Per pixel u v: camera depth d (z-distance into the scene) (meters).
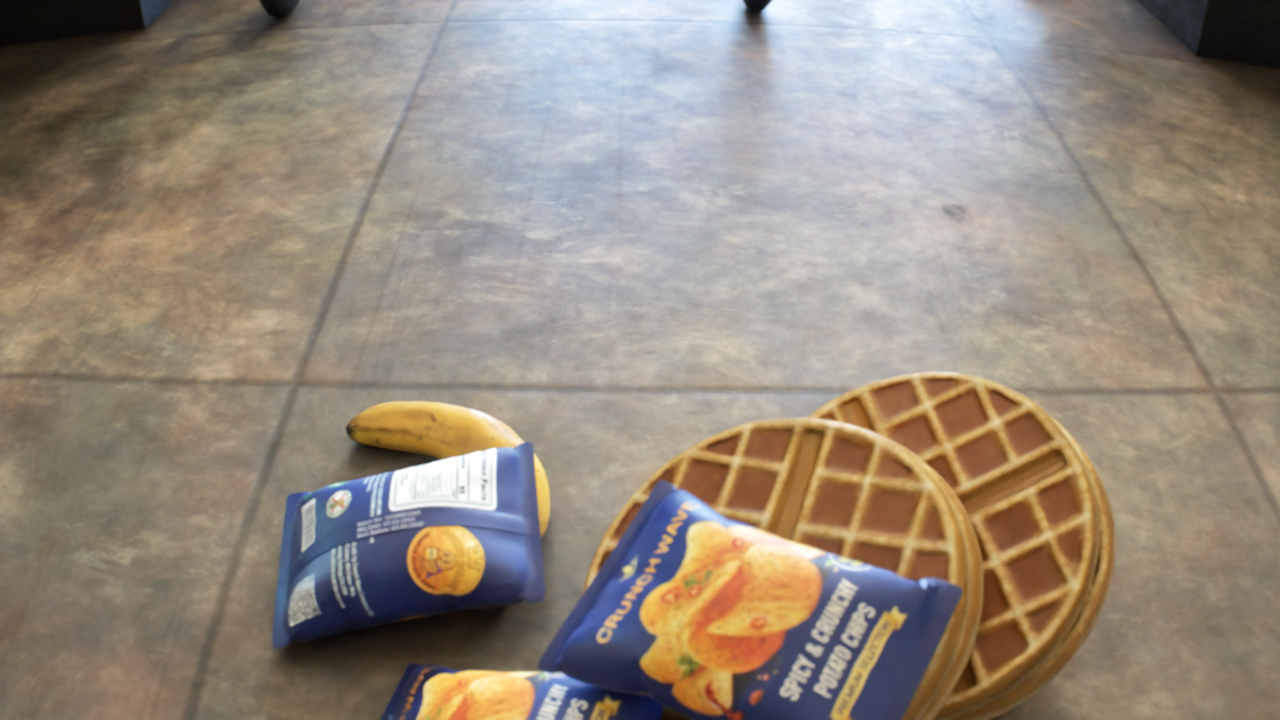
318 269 0.747
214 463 0.590
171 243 0.774
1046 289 0.747
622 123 0.932
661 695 0.386
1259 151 0.961
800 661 0.369
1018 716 0.467
